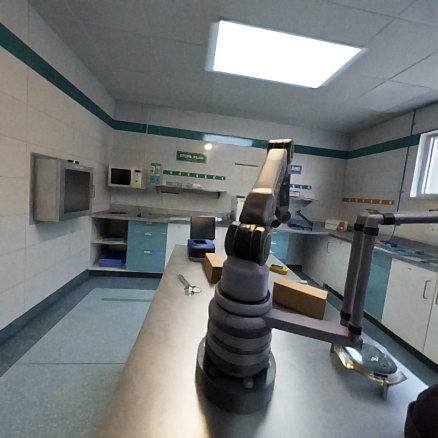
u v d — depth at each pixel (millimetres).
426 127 2415
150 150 3263
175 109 3246
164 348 554
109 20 1618
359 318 372
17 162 1542
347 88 2234
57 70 1870
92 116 2526
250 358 421
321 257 3225
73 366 1410
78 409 1150
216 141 3368
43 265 1908
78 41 1901
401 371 515
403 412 443
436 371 1676
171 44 1819
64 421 1086
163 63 2110
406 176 2597
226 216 3497
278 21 1475
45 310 1967
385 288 2113
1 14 1330
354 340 377
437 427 329
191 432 368
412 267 1874
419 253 2123
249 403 406
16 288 1631
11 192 1513
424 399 366
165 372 482
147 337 588
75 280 2459
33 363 1403
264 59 1867
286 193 754
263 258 439
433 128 2341
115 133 3179
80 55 2113
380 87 2156
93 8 1520
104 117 2835
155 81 2487
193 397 431
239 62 1944
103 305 2137
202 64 2063
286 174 696
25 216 1657
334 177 3670
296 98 2563
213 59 1968
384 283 2129
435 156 2405
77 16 1609
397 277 2001
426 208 2341
